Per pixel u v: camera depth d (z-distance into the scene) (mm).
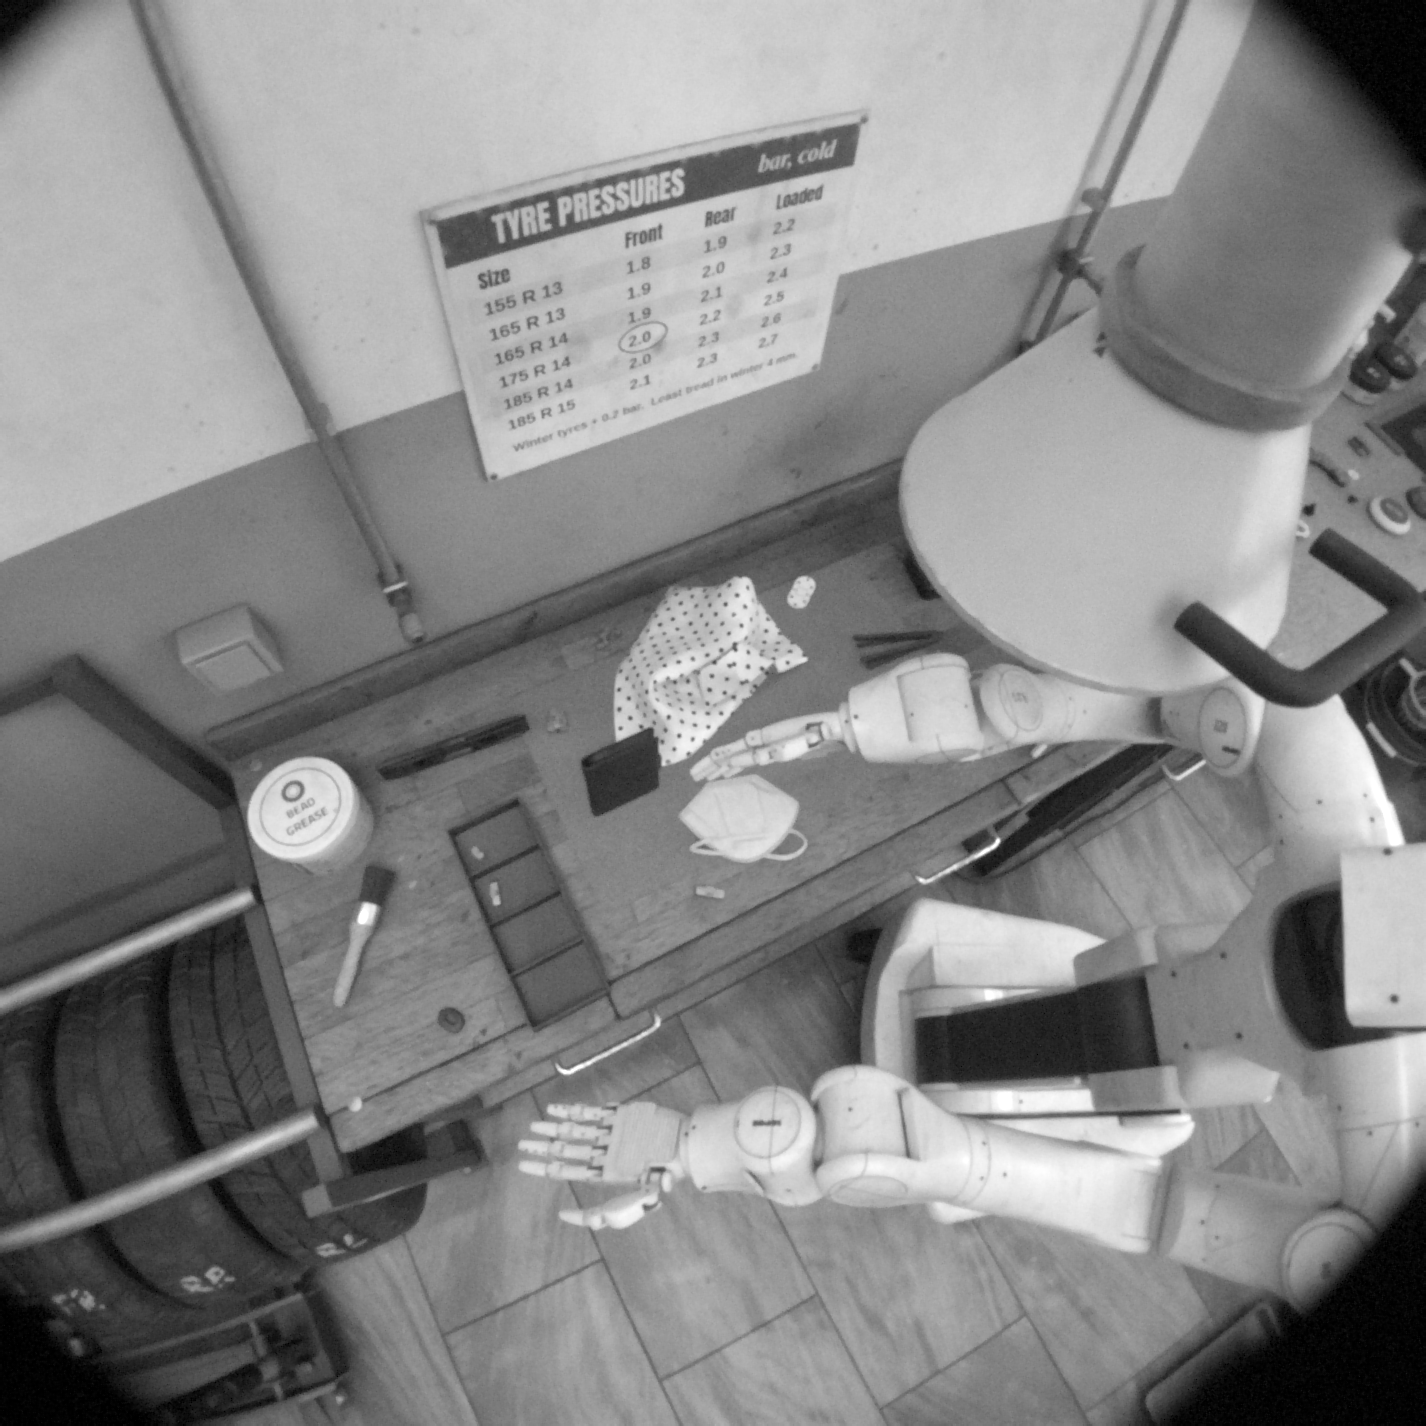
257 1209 995
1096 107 819
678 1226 1487
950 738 732
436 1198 1504
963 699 751
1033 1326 1384
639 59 585
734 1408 1324
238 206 541
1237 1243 560
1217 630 430
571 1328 1393
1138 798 1939
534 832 984
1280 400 378
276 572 852
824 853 1005
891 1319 1400
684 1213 1499
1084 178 910
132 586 771
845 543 1253
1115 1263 1434
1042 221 944
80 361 571
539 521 986
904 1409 1316
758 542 1224
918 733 752
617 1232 1481
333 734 1080
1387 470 1303
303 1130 869
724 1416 1316
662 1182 677
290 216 565
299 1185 1000
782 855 998
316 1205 800
